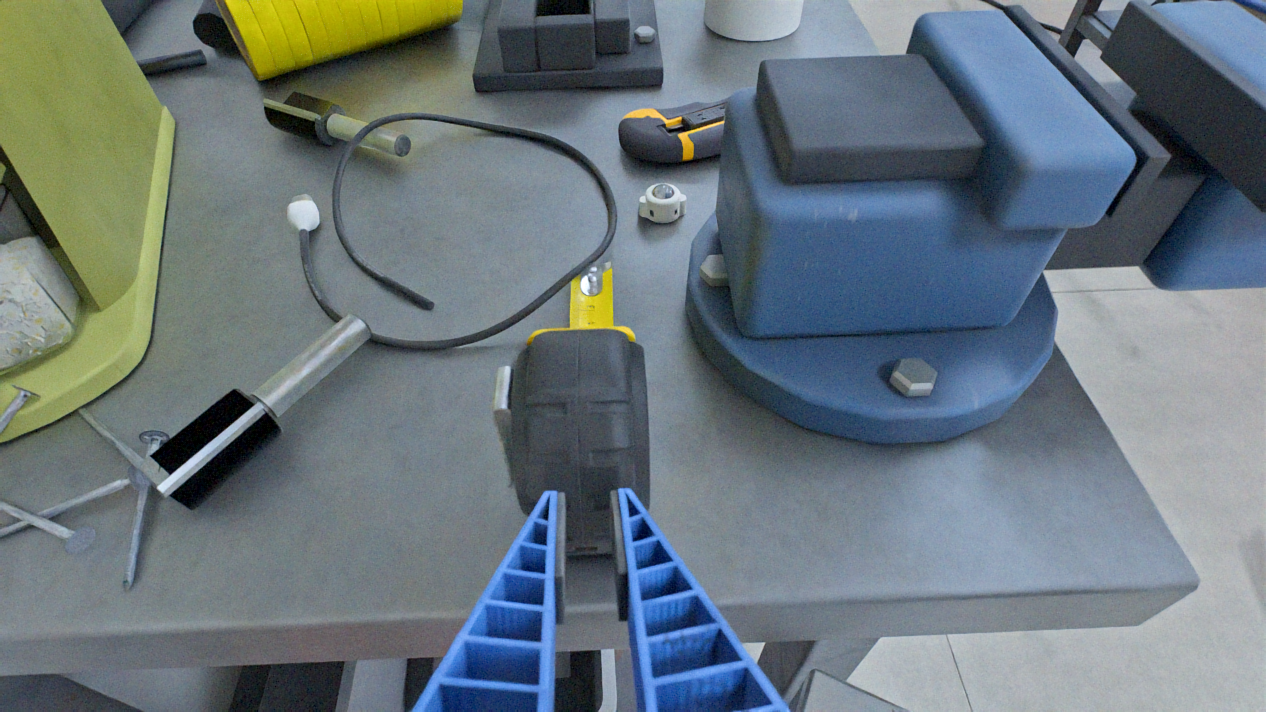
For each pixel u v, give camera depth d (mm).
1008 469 241
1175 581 214
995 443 248
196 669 836
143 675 746
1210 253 234
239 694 925
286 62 422
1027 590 214
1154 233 242
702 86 425
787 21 458
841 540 224
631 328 290
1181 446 1298
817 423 247
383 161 378
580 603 212
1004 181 195
